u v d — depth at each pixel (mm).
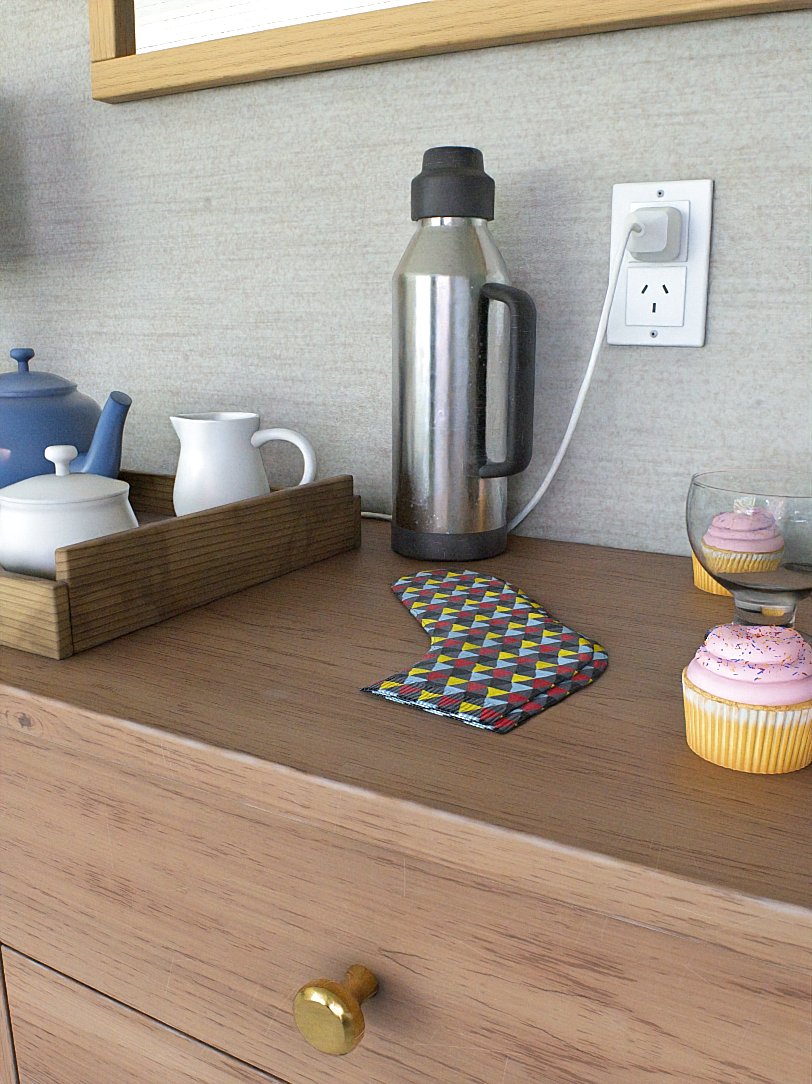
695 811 369
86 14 955
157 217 960
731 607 625
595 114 728
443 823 369
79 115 985
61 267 1040
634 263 730
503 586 657
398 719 454
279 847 432
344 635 572
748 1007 334
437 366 702
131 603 570
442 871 389
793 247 678
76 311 1041
